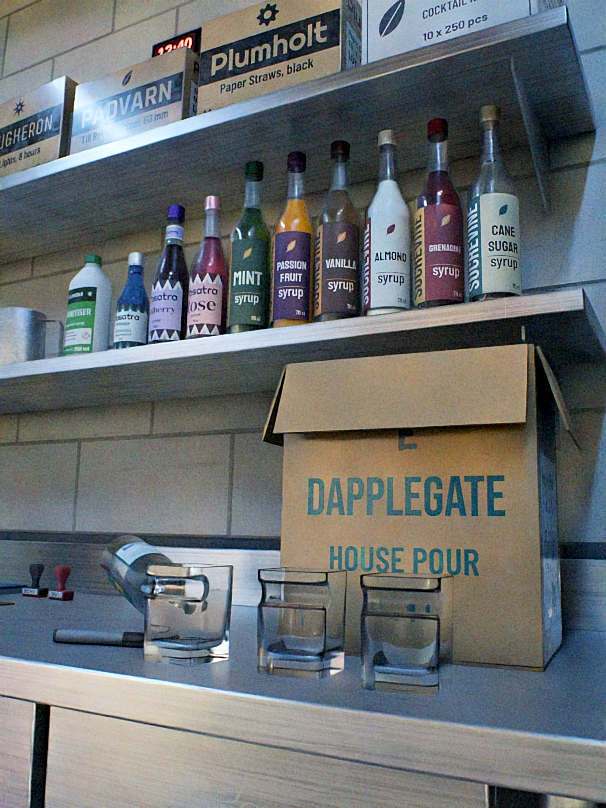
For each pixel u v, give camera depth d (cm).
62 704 68.2
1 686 72.3
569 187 116.6
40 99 145.0
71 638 81.8
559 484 110.1
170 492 144.6
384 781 55.1
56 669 69.2
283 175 132.9
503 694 60.2
